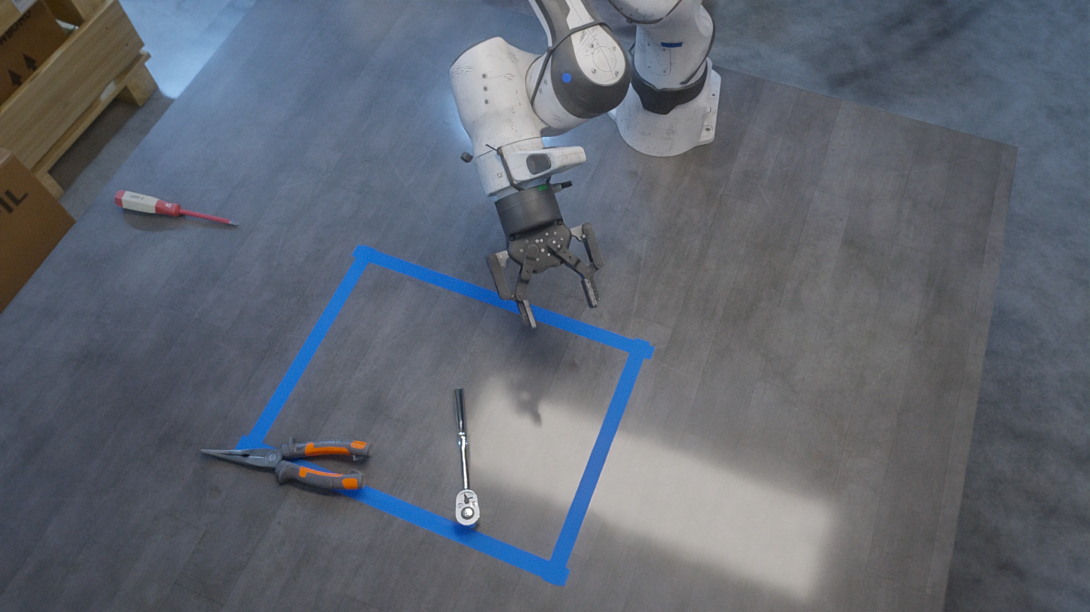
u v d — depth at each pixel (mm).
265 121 1387
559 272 1235
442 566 1030
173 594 1018
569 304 1208
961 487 1068
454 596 1012
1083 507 1758
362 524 1056
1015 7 2490
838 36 2442
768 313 1196
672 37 1120
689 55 1168
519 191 961
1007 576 1692
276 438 1115
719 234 1264
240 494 1078
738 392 1137
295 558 1037
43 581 1028
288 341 1186
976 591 1678
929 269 1228
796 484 1073
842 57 2401
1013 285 2023
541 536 1046
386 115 1390
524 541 1043
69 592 1021
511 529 1051
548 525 1052
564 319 1196
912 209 1281
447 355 1171
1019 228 2104
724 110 1384
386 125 1379
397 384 1150
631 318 1195
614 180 1317
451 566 1029
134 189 1322
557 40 908
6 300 1608
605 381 1148
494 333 1187
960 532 1736
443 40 1473
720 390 1139
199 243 1270
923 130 1357
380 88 1420
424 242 1265
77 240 1276
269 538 1050
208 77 1438
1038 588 1679
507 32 1481
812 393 1135
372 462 1096
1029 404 1872
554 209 979
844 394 1133
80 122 2181
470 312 1204
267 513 1065
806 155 1335
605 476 1082
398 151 1352
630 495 1070
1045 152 2221
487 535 1047
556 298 1213
